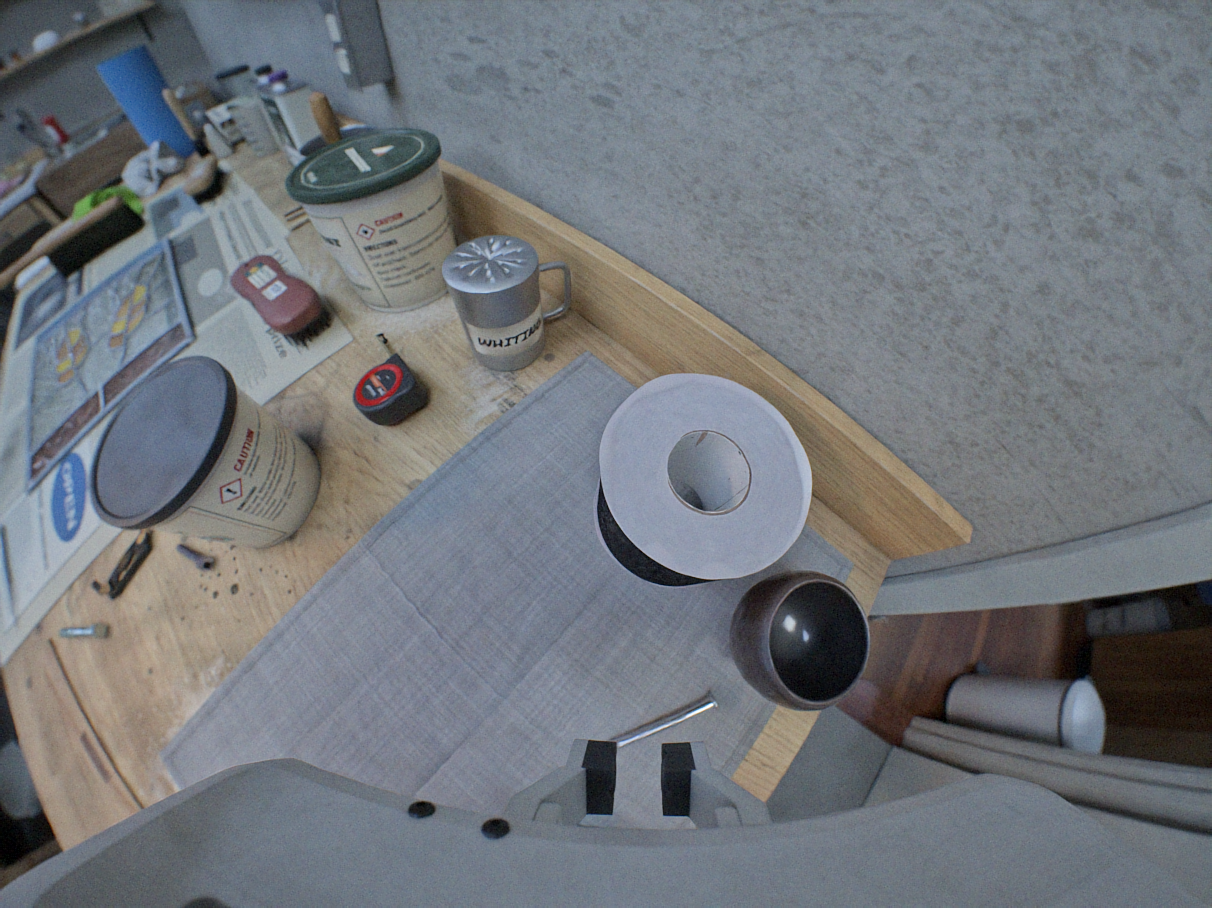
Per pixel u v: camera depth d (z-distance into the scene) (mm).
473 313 256
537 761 196
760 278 243
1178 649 691
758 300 257
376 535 242
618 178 253
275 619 199
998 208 119
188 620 177
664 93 181
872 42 104
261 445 183
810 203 182
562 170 279
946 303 167
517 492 278
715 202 221
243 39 450
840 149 150
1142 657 818
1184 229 65
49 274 270
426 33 229
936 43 89
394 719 190
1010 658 1104
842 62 118
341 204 214
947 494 249
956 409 203
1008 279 136
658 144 212
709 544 188
